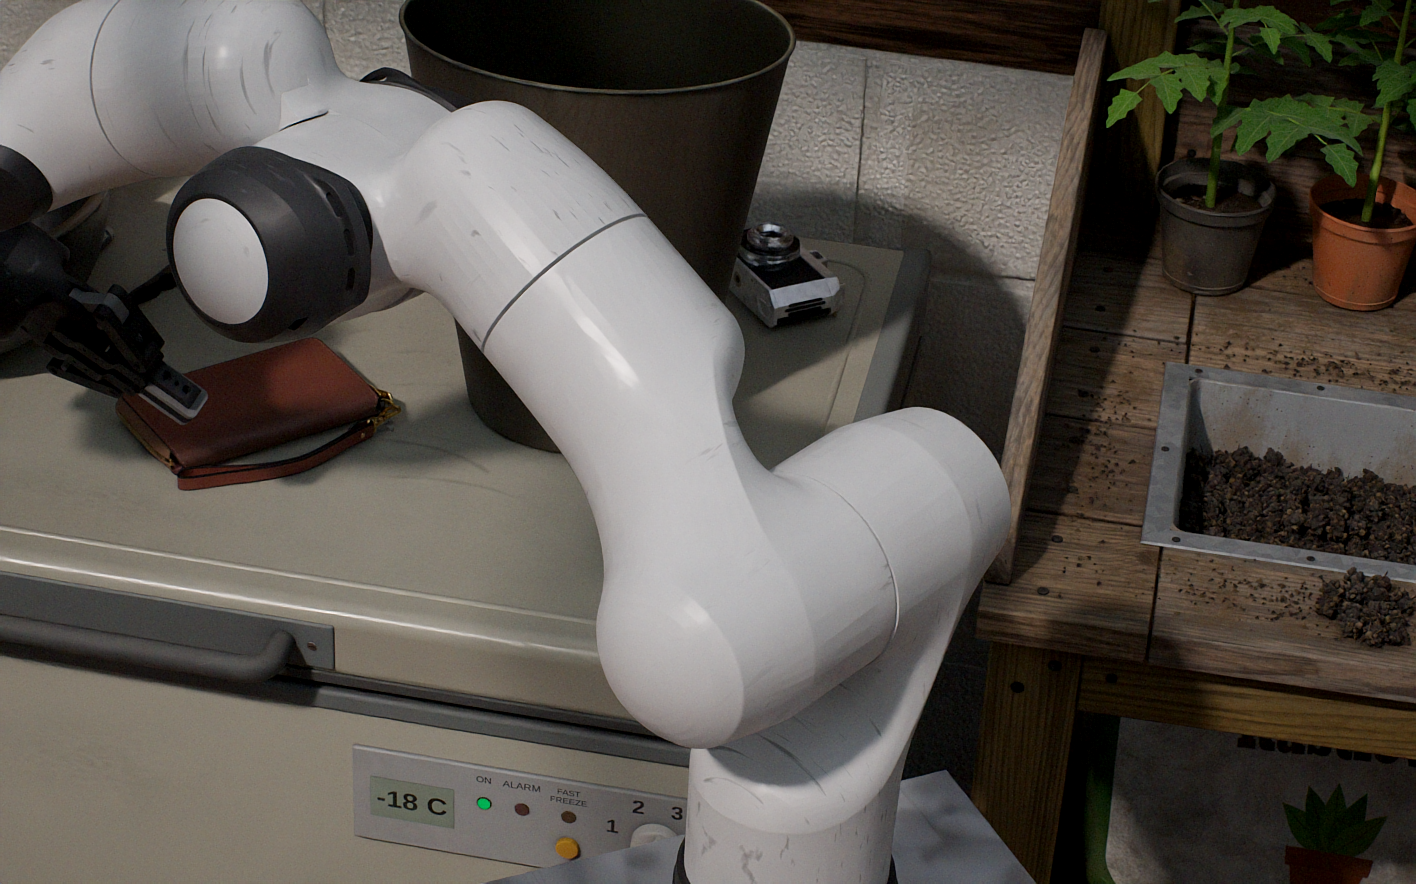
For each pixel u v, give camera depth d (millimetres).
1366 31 2269
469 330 1579
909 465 1550
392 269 1597
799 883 1595
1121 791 2495
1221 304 2300
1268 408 2201
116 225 2436
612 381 1526
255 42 1637
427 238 1571
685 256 2101
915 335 2414
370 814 2096
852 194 2538
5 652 2091
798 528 1495
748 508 1488
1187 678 1976
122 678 2084
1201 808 2476
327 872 2139
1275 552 2018
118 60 1666
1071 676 1990
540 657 1999
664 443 1509
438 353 2292
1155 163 2402
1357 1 2363
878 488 1532
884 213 2541
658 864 1867
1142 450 2121
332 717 2064
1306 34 2362
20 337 2203
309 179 1577
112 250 2401
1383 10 2216
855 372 2296
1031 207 2511
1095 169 2415
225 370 2218
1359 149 2189
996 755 2035
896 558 1520
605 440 1527
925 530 1536
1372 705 1959
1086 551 2014
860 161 2525
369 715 2056
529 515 2116
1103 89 2378
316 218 1570
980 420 2627
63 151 1707
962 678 2772
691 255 2104
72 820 2163
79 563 2044
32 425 2182
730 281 2186
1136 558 2009
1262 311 2294
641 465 1510
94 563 2044
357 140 1622
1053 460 2105
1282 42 2214
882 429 1572
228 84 1634
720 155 2063
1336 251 2274
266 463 2135
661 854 1875
